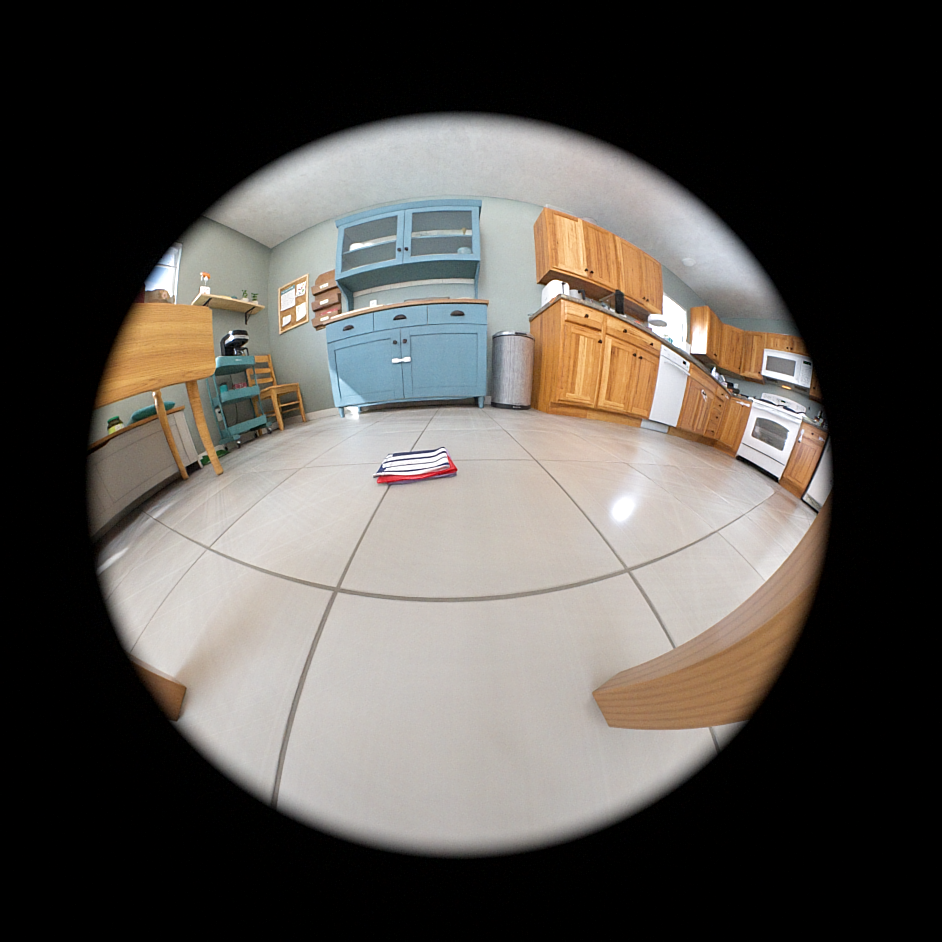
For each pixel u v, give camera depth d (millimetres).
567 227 543
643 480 350
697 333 857
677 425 1185
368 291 1089
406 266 852
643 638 88
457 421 884
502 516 259
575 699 67
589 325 847
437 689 85
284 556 177
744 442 753
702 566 121
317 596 140
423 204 475
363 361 1139
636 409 1136
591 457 476
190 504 241
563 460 451
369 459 462
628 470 401
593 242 581
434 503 289
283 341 1200
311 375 1464
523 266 1001
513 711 69
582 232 540
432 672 96
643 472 392
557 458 458
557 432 733
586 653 96
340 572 172
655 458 514
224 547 161
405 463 397
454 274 1022
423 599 154
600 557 180
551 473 378
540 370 1320
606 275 755
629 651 84
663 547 171
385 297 1156
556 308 873
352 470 405
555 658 98
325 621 121
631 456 510
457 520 253
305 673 76
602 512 254
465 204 491
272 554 175
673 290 720
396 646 112
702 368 789
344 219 448
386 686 83
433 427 772
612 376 1027
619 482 342
